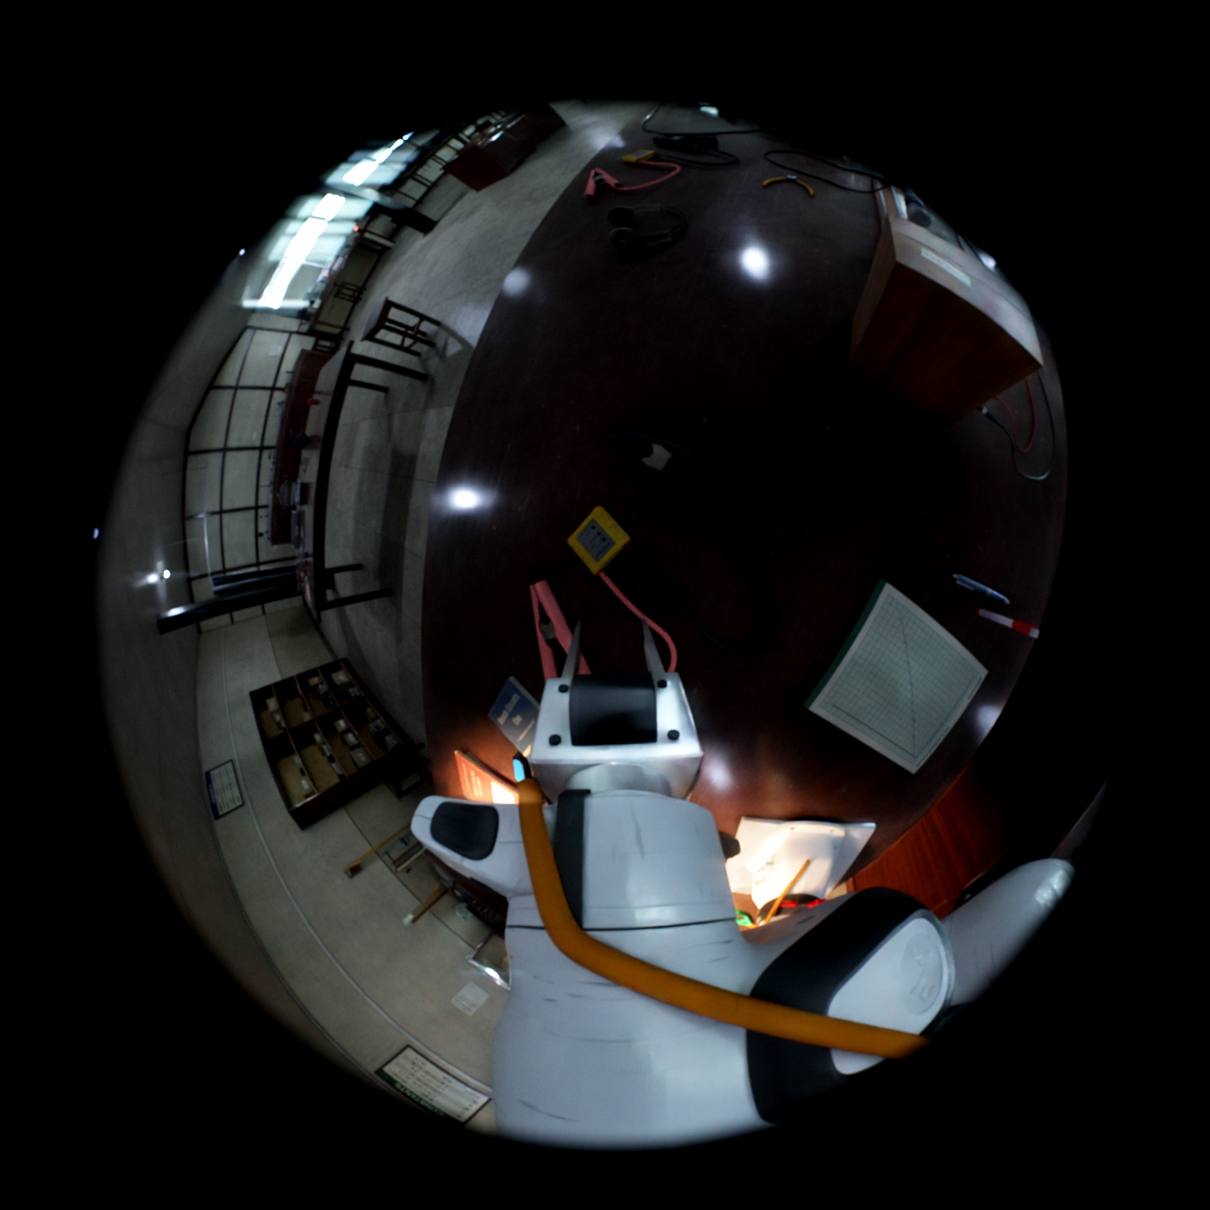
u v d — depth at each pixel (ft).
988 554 0.637
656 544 1.364
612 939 0.167
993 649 0.684
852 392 0.792
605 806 0.292
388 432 6.623
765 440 1.041
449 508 1.895
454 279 4.385
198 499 4.942
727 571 1.258
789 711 1.263
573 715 0.430
